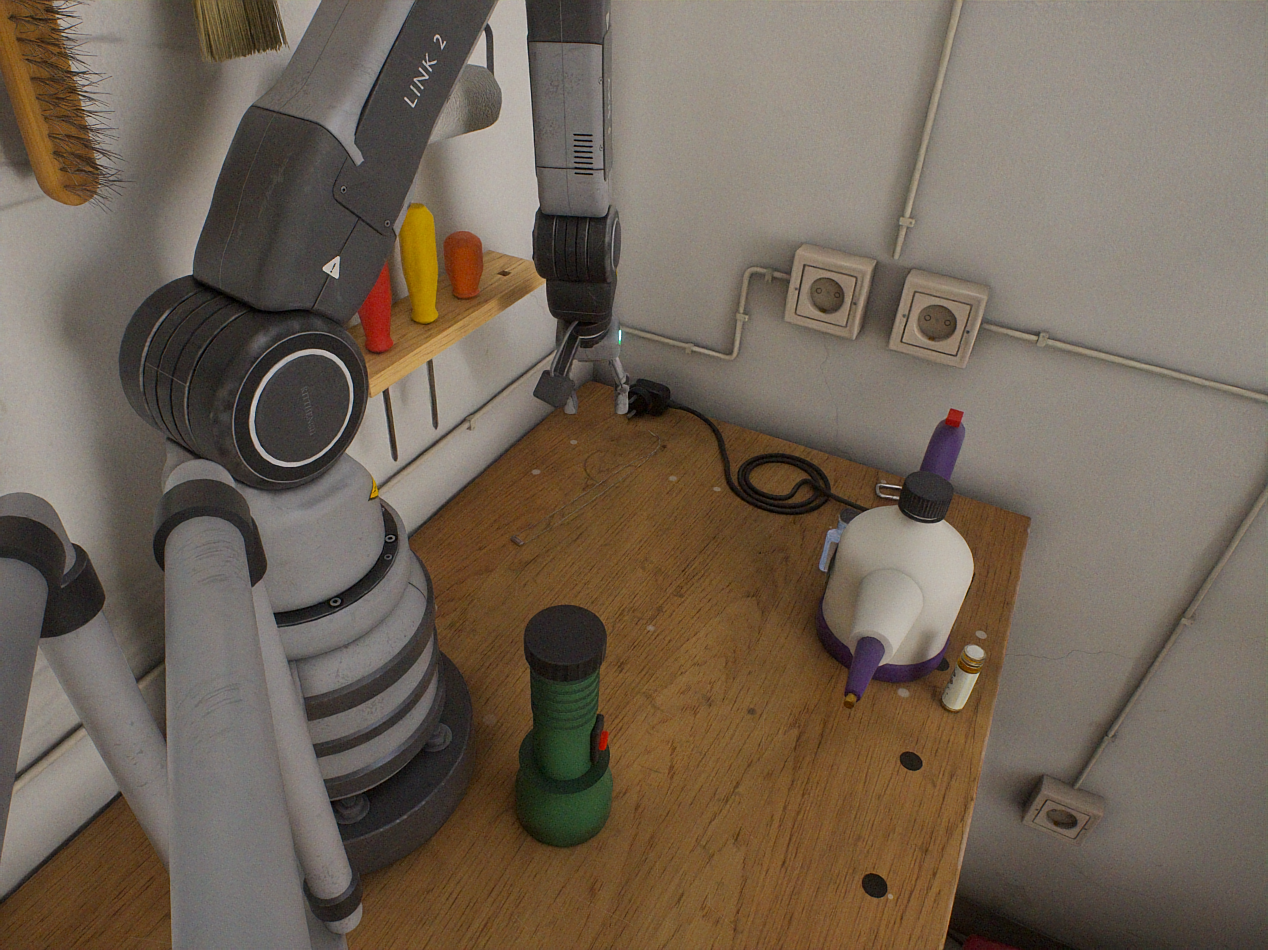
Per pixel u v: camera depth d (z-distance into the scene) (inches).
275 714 10.84
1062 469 36.67
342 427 18.05
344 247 16.78
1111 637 39.92
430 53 16.85
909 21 30.28
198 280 16.95
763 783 26.19
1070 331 33.47
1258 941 45.65
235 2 17.95
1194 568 36.24
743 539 35.39
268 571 18.13
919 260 34.74
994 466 38.07
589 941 22.11
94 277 19.20
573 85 21.73
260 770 5.40
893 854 24.49
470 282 29.11
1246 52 26.32
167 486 8.65
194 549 7.40
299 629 18.73
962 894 55.04
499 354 36.54
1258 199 28.26
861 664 24.14
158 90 19.10
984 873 52.96
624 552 34.36
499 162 32.00
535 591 32.34
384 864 23.27
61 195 16.19
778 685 29.31
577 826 23.59
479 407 36.46
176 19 18.90
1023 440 36.79
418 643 21.30
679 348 42.46
